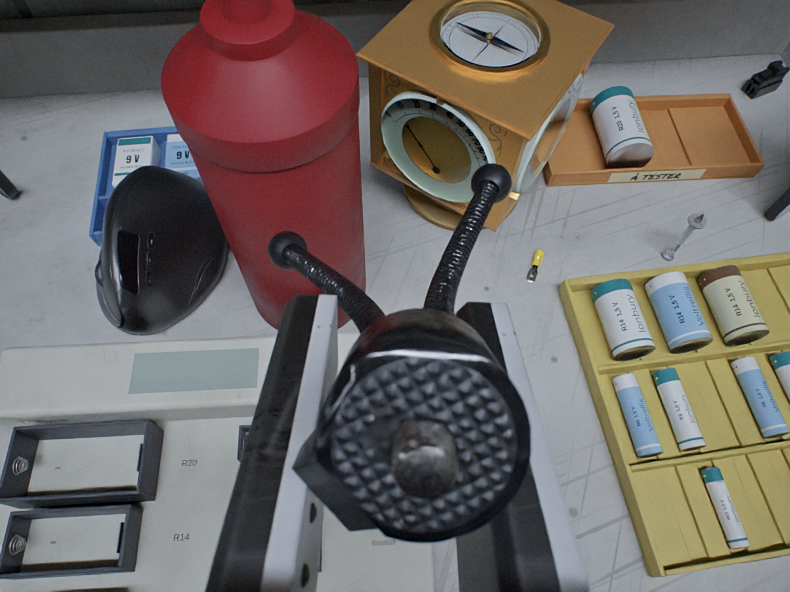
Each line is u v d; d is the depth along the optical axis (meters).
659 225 0.428
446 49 0.314
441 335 0.059
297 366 0.084
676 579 0.315
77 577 0.294
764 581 0.316
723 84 0.503
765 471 0.337
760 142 0.472
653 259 0.414
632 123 0.425
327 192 0.256
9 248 0.402
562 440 0.349
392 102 0.333
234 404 0.313
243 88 0.209
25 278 0.391
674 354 0.374
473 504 0.059
